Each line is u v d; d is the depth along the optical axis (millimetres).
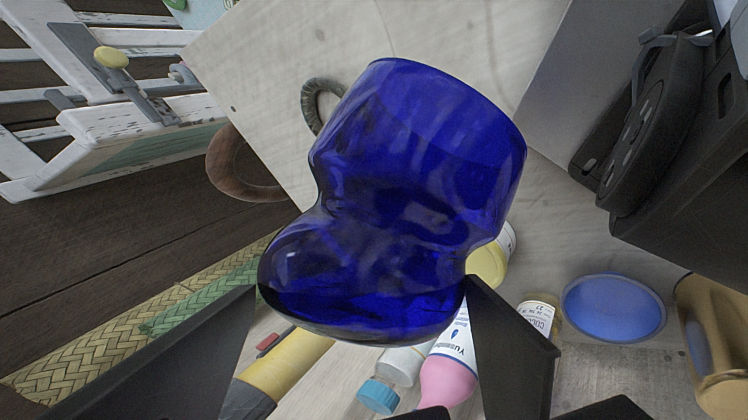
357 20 225
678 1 153
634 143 82
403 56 230
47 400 506
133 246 730
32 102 626
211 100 434
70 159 442
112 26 735
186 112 408
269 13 245
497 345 93
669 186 67
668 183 69
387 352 335
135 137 371
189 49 294
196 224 838
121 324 591
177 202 808
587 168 220
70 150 425
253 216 960
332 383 448
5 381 489
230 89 308
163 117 377
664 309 249
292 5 235
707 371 190
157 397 54
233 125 351
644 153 72
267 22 250
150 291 747
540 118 210
